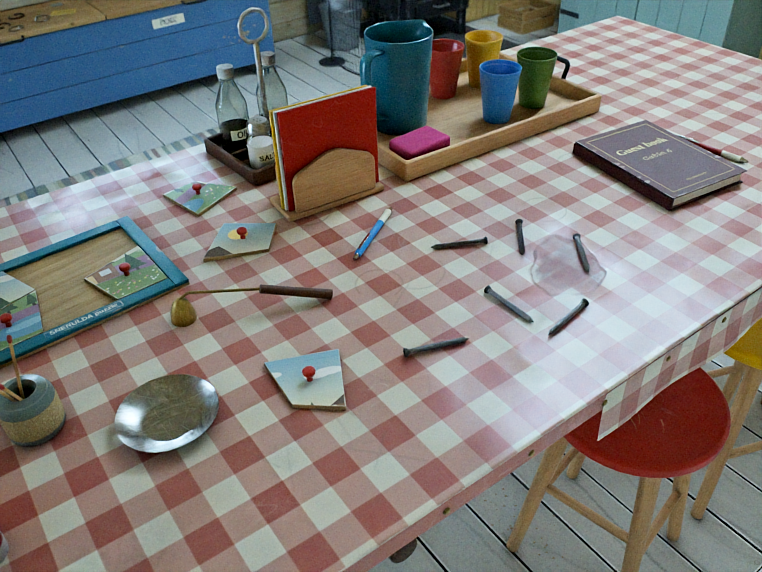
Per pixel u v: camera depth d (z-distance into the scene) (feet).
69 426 2.434
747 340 4.097
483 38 4.616
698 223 3.338
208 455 2.321
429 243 3.262
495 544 4.705
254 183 3.716
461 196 3.589
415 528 2.128
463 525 4.827
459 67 4.409
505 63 4.159
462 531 4.791
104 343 2.772
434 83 4.458
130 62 10.108
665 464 3.417
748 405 4.253
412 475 2.237
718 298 2.892
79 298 2.984
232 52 10.978
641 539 3.808
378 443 2.343
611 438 3.555
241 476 2.251
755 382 4.158
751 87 4.607
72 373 2.642
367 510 2.139
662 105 4.409
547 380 2.551
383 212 3.487
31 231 3.437
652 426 3.608
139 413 2.456
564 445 3.942
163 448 2.304
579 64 4.991
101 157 9.343
